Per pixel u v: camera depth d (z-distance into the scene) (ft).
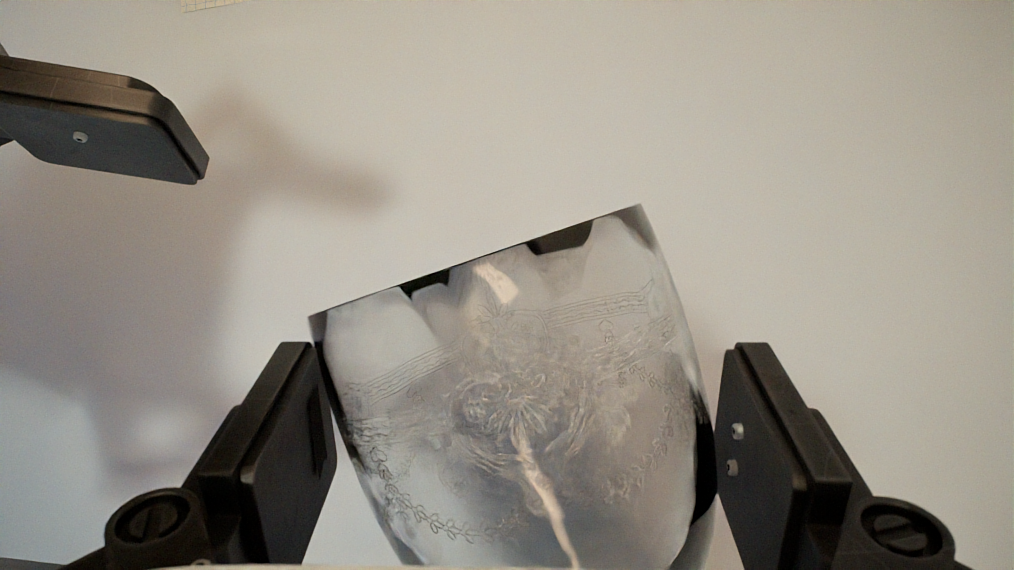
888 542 0.291
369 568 0.223
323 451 0.443
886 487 0.906
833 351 0.957
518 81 1.100
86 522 0.960
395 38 1.135
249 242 1.056
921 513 0.303
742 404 0.395
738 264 0.998
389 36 1.137
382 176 1.071
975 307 0.960
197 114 1.121
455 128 1.085
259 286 1.036
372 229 1.049
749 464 0.383
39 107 0.460
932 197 1.006
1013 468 0.903
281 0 1.169
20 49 1.177
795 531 0.330
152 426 0.990
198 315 1.030
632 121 1.069
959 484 0.902
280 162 1.089
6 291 1.060
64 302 1.049
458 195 1.055
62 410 1.005
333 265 1.037
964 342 0.949
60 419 1.002
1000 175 1.008
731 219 1.017
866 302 0.972
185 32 1.165
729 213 1.019
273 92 1.123
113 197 1.091
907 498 0.901
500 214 1.042
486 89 1.100
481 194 1.053
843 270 0.986
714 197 1.027
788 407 0.360
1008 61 1.055
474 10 1.140
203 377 1.004
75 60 1.164
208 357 1.012
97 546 0.951
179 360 1.014
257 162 1.091
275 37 1.151
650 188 1.038
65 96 0.459
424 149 1.079
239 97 1.125
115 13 1.184
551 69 1.102
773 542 0.346
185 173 0.534
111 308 1.042
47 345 1.033
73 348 1.029
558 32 1.119
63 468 0.982
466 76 1.108
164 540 0.300
